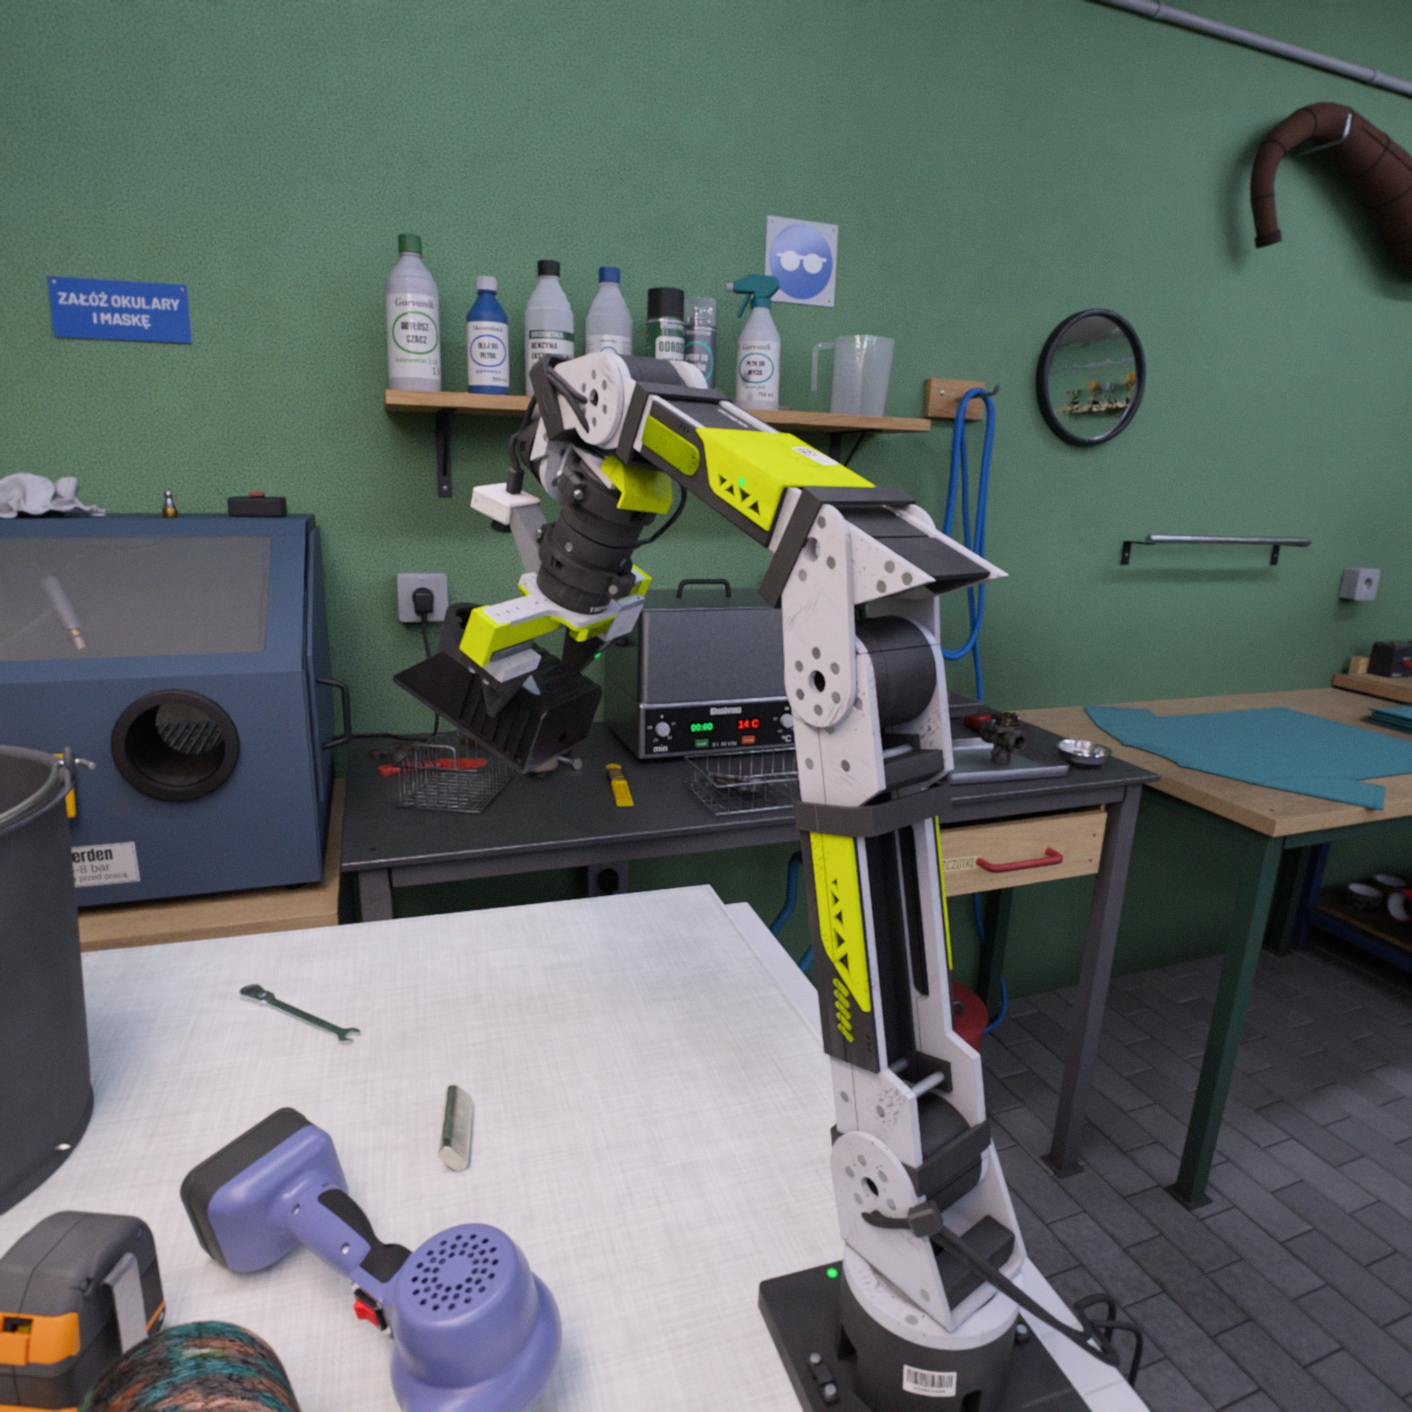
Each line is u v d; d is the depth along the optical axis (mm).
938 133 1797
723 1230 592
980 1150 465
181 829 1166
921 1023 490
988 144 1838
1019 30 1799
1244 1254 1647
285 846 1217
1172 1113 2034
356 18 1421
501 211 1567
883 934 494
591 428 560
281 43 1396
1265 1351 1452
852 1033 453
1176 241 2051
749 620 1585
